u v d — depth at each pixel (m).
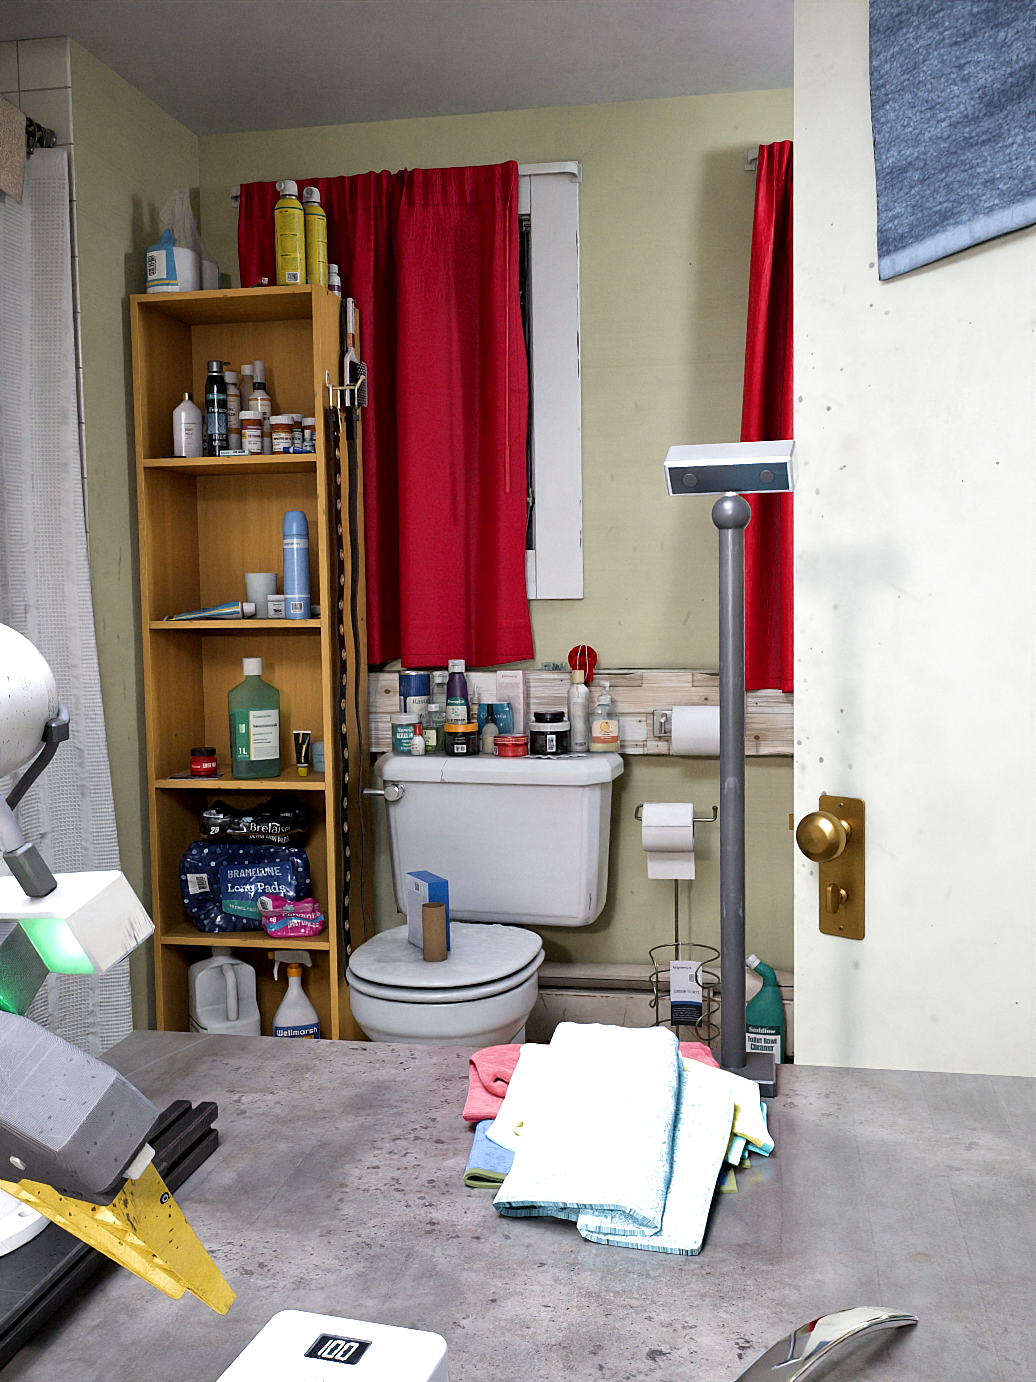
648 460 3.071
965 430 1.369
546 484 3.098
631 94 2.978
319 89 2.917
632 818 3.141
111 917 0.431
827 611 1.487
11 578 2.532
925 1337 0.647
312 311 2.747
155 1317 0.675
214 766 2.942
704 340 3.027
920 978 1.442
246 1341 0.653
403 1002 2.394
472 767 2.815
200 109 3.027
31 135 2.567
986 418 1.354
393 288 3.098
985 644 1.370
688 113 2.996
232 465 2.844
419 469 3.044
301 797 3.119
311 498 3.060
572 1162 0.778
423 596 3.061
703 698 2.990
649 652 3.104
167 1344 0.651
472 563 3.100
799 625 1.512
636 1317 0.668
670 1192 0.772
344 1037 2.895
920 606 1.414
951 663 1.396
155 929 2.916
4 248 2.497
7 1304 0.622
